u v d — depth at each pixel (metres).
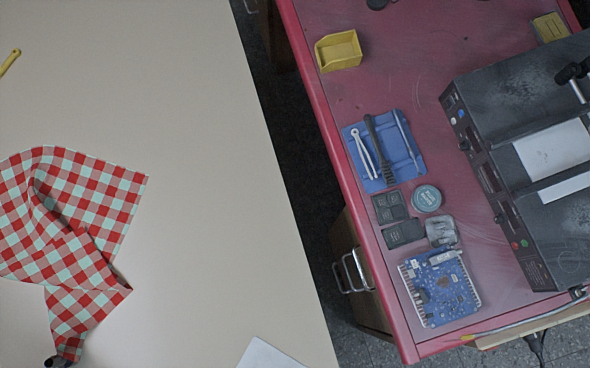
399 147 0.945
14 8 1.006
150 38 1.001
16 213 0.905
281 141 1.787
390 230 0.905
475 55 1.002
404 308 0.876
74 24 1.002
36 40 0.991
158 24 1.009
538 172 0.846
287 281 0.893
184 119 0.962
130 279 0.885
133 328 0.865
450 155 0.948
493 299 0.885
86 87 0.971
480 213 0.923
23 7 1.007
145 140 0.949
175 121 0.960
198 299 0.880
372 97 0.972
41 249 0.869
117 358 0.852
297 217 1.720
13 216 0.904
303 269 0.899
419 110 0.969
